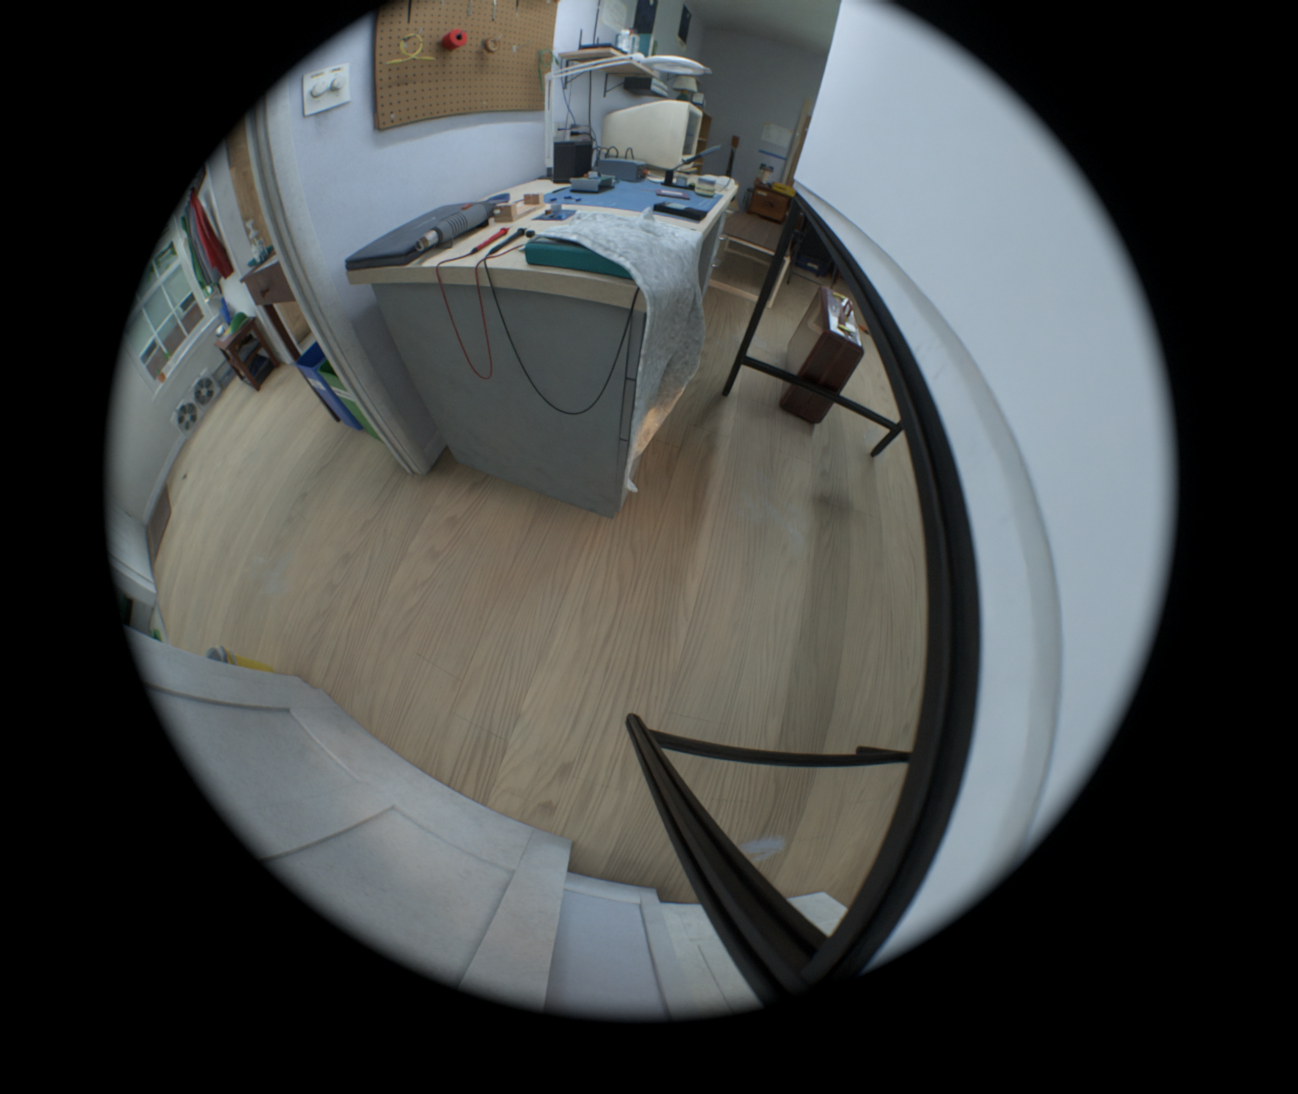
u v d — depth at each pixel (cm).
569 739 66.3
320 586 72.6
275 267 31.4
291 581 69.7
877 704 73.7
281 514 80.6
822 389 113.7
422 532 89.8
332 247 35.8
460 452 96.8
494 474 101.8
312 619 66.1
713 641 84.2
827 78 25.0
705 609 88.9
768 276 86.2
